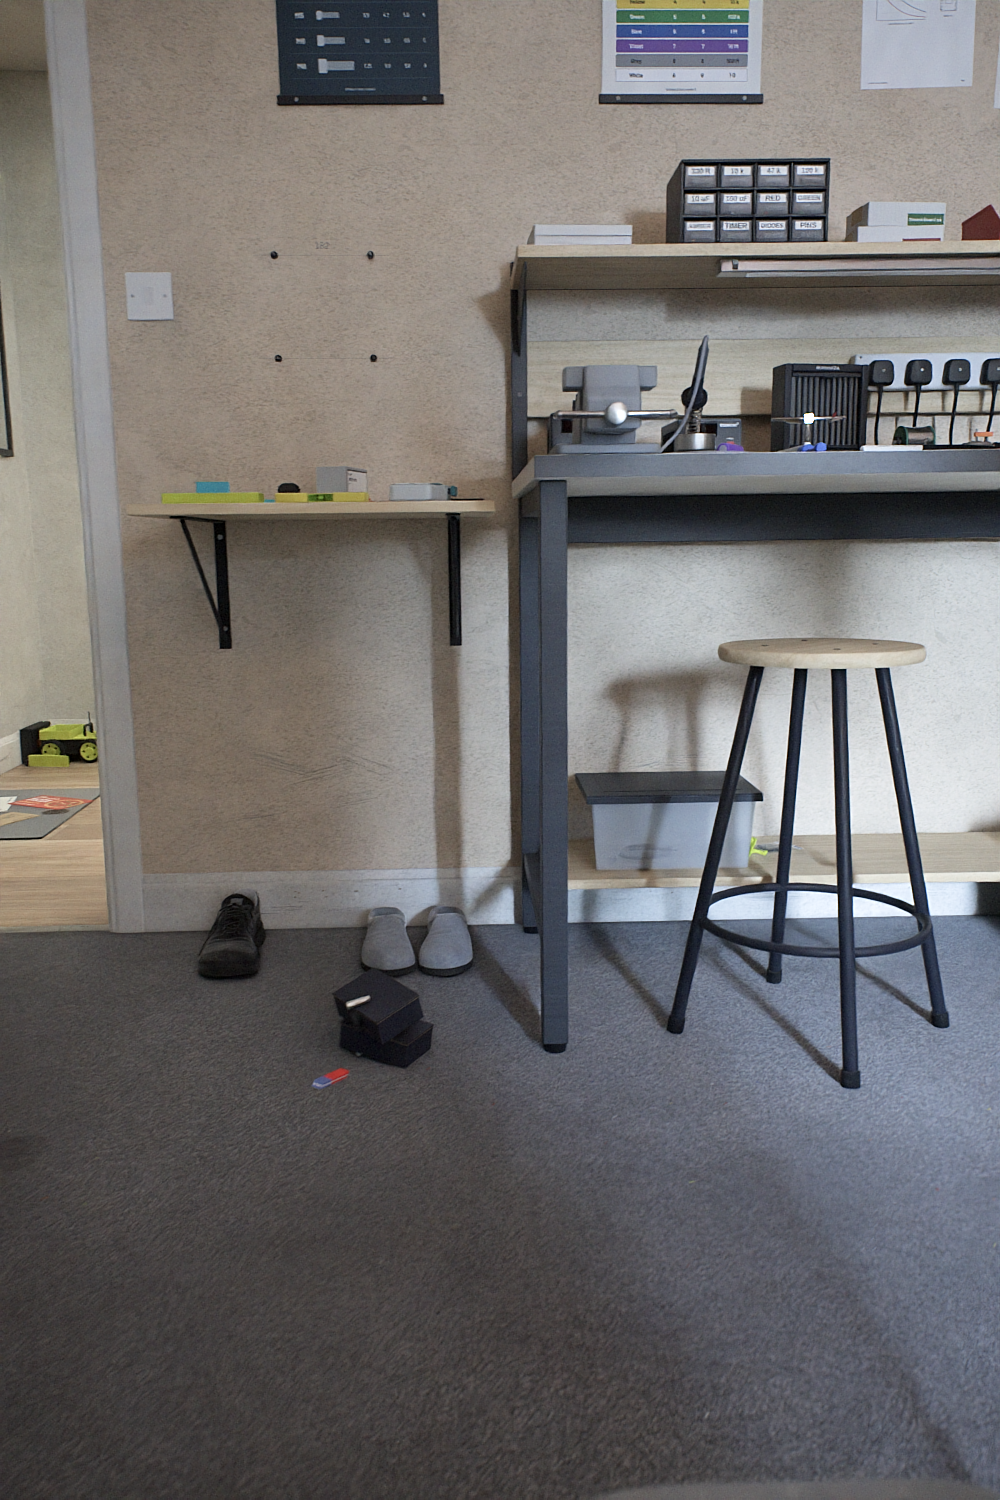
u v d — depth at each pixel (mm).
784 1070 1818
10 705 4476
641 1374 1159
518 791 2507
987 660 2492
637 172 2317
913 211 2135
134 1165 1562
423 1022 1903
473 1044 1925
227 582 2414
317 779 2490
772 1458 1052
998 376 2297
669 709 2489
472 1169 1540
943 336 2346
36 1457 1066
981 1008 2051
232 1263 1346
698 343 2333
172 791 2485
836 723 1771
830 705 2498
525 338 2312
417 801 2504
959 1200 1457
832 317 2371
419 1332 1224
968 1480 1027
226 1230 1411
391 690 2465
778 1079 1787
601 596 2446
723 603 2456
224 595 2418
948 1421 1095
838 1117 1668
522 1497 1012
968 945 2370
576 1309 1257
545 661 1783
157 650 2437
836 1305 1260
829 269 2078
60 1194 1495
